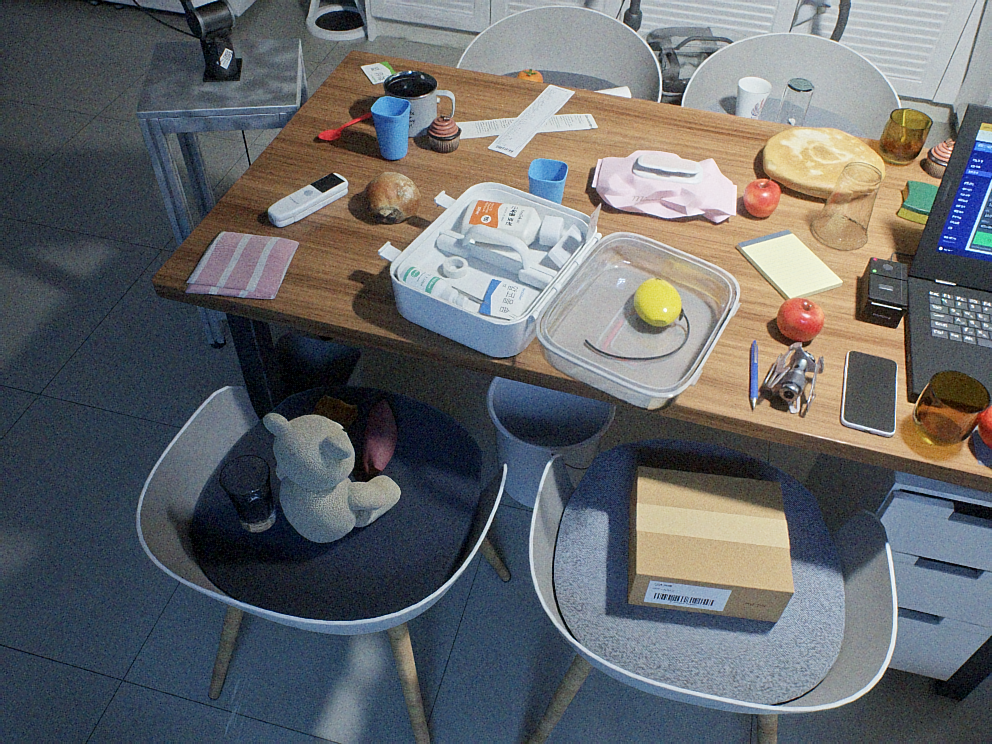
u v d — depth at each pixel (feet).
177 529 4.323
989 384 4.053
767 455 6.883
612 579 4.255
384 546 4.348
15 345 7.484
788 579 3.951
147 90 6.022
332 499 4.043
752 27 10.062
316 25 11.671
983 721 5.474
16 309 7.790
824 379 4.137
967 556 4.479
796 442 3.956
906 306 4.287
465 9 10.816
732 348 4.263
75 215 8.744
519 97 5.854
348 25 11.696
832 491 5.440
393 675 5.572
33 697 5.415
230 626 4.944
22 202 8.867
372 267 4.608
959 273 4.498
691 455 4.797
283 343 6.448
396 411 4.956
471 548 4.287
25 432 6.840
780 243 4.788
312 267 4.595
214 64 6.062
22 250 8.350
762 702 3.869
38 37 11.271
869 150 5.252
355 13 11.947
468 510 4.512
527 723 5.386
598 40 7.580
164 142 6.018
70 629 5.728
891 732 5.411
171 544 4.182
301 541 4.355
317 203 4.887
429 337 4.259
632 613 4.134
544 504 4.344
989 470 3.789
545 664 5.650
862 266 4.724
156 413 7.008
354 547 4.339
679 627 4.091
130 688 5.470
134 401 7.089
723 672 3.947
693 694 3.375
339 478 3.924
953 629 4.974
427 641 5.737
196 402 7.099
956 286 4.530
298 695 5.467
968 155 4.281
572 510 4.529
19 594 5.890
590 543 4.393
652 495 4.248
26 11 11.761
